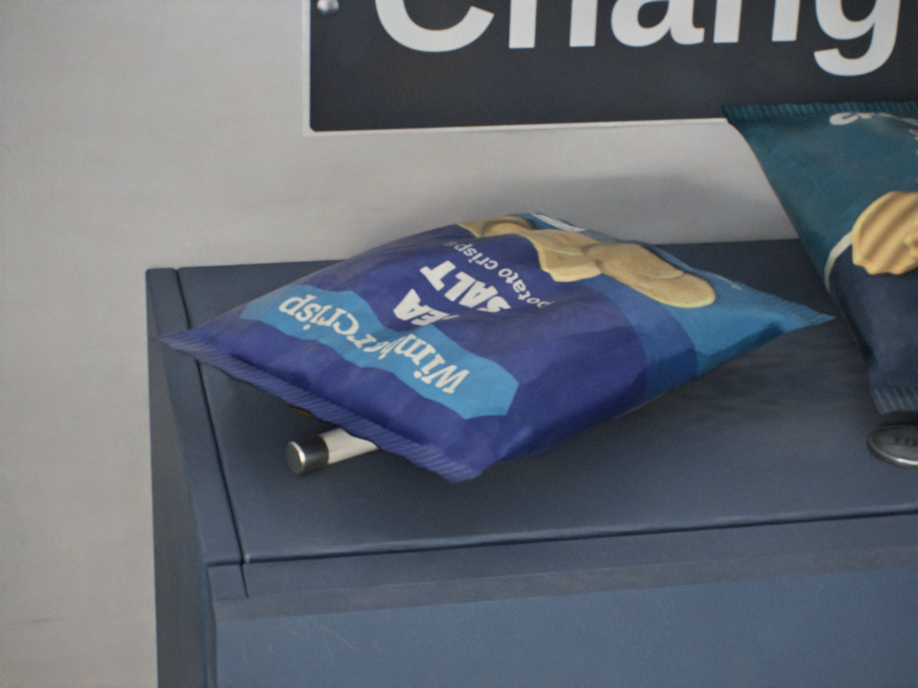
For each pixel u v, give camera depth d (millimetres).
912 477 659
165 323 751
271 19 772
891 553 616
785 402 707
